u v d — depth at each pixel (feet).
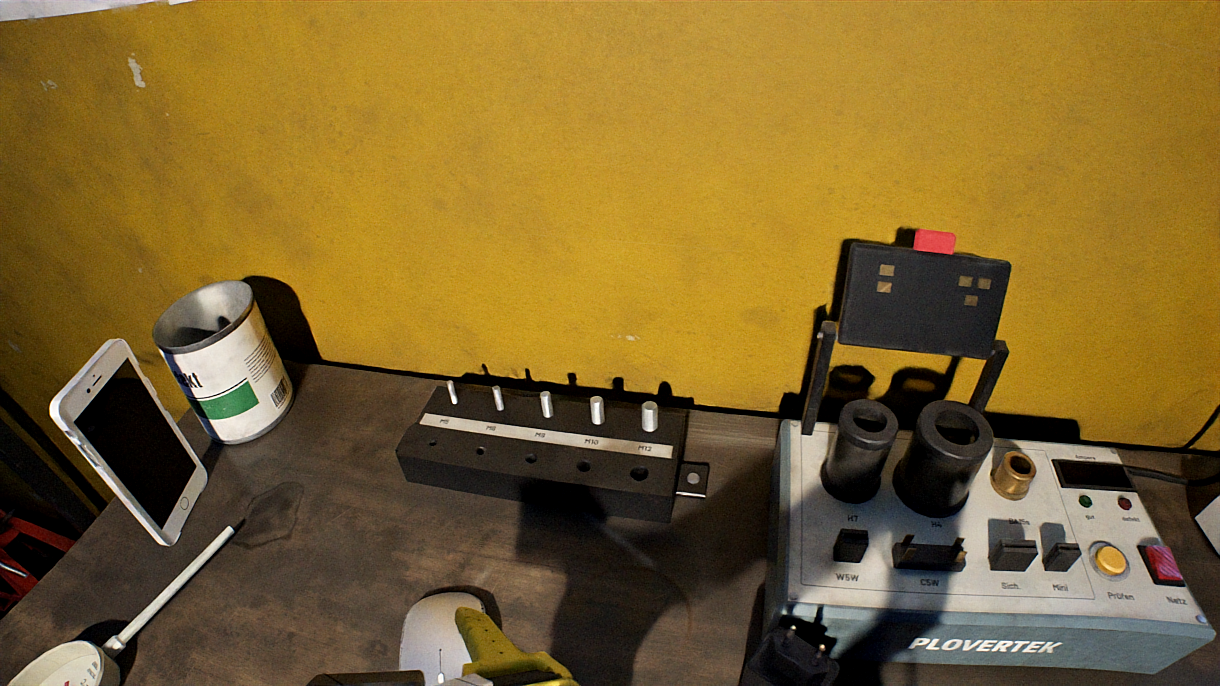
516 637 1.220
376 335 1.899
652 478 1.410
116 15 1.328
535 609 1.271
